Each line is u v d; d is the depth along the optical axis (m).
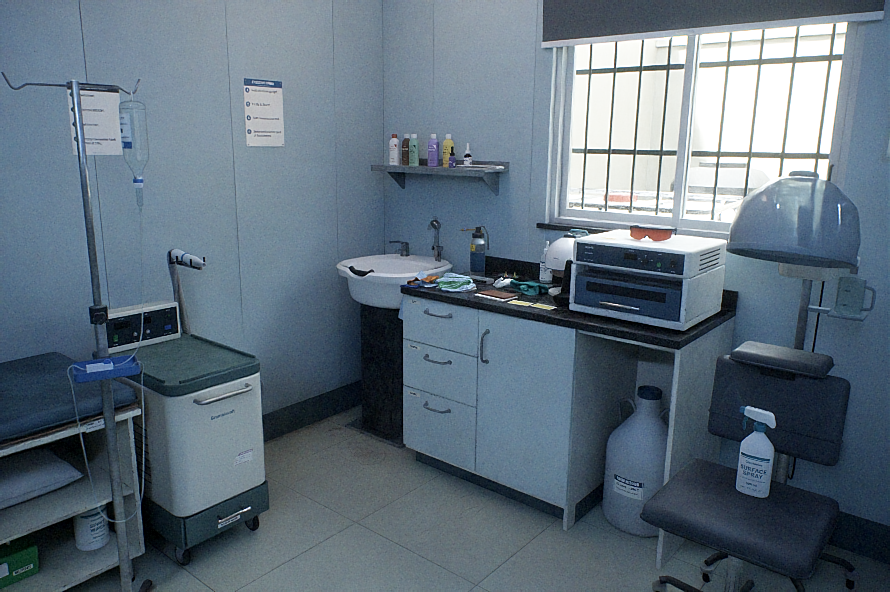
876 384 2.412
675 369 2.268
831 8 2.298
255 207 3.160
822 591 2.322
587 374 2.595
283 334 3.400
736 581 1.996
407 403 3.089
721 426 2.180
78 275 2.592
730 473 2.112
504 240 3.331
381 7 3.577
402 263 3.576
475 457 2.885
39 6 2.356
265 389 3.365
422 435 3.061
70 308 2.588
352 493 2.923
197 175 2.910
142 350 2.566
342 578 2.358
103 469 2.393
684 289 2.260
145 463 2.393
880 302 2.363
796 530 1.805
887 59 2.238
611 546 2.565
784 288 2.553
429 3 3.385
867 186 2.332
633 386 2.970
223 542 2.558
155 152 2.753
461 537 2.610
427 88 3.481
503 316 2.663
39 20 2.363
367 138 3.640
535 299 2.774
